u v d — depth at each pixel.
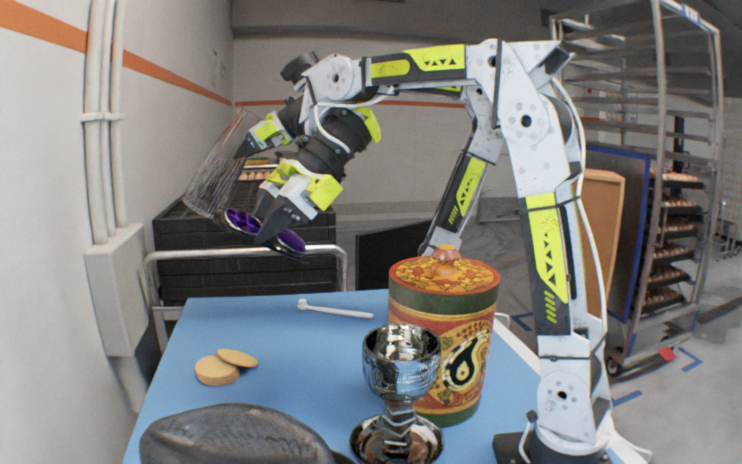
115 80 0.951
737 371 1.602
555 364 0.359
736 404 1.333
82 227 0.828
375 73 0.450
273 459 0.325
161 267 1.089
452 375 0.482
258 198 0.548
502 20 4.457
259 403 0.554
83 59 0.772
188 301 0.887
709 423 1.291
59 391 0.613
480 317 0.473
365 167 4.882
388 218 5.082
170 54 1.618
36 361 0.551
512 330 2.548
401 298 0.489
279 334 0.762
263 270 1.149
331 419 0.526
